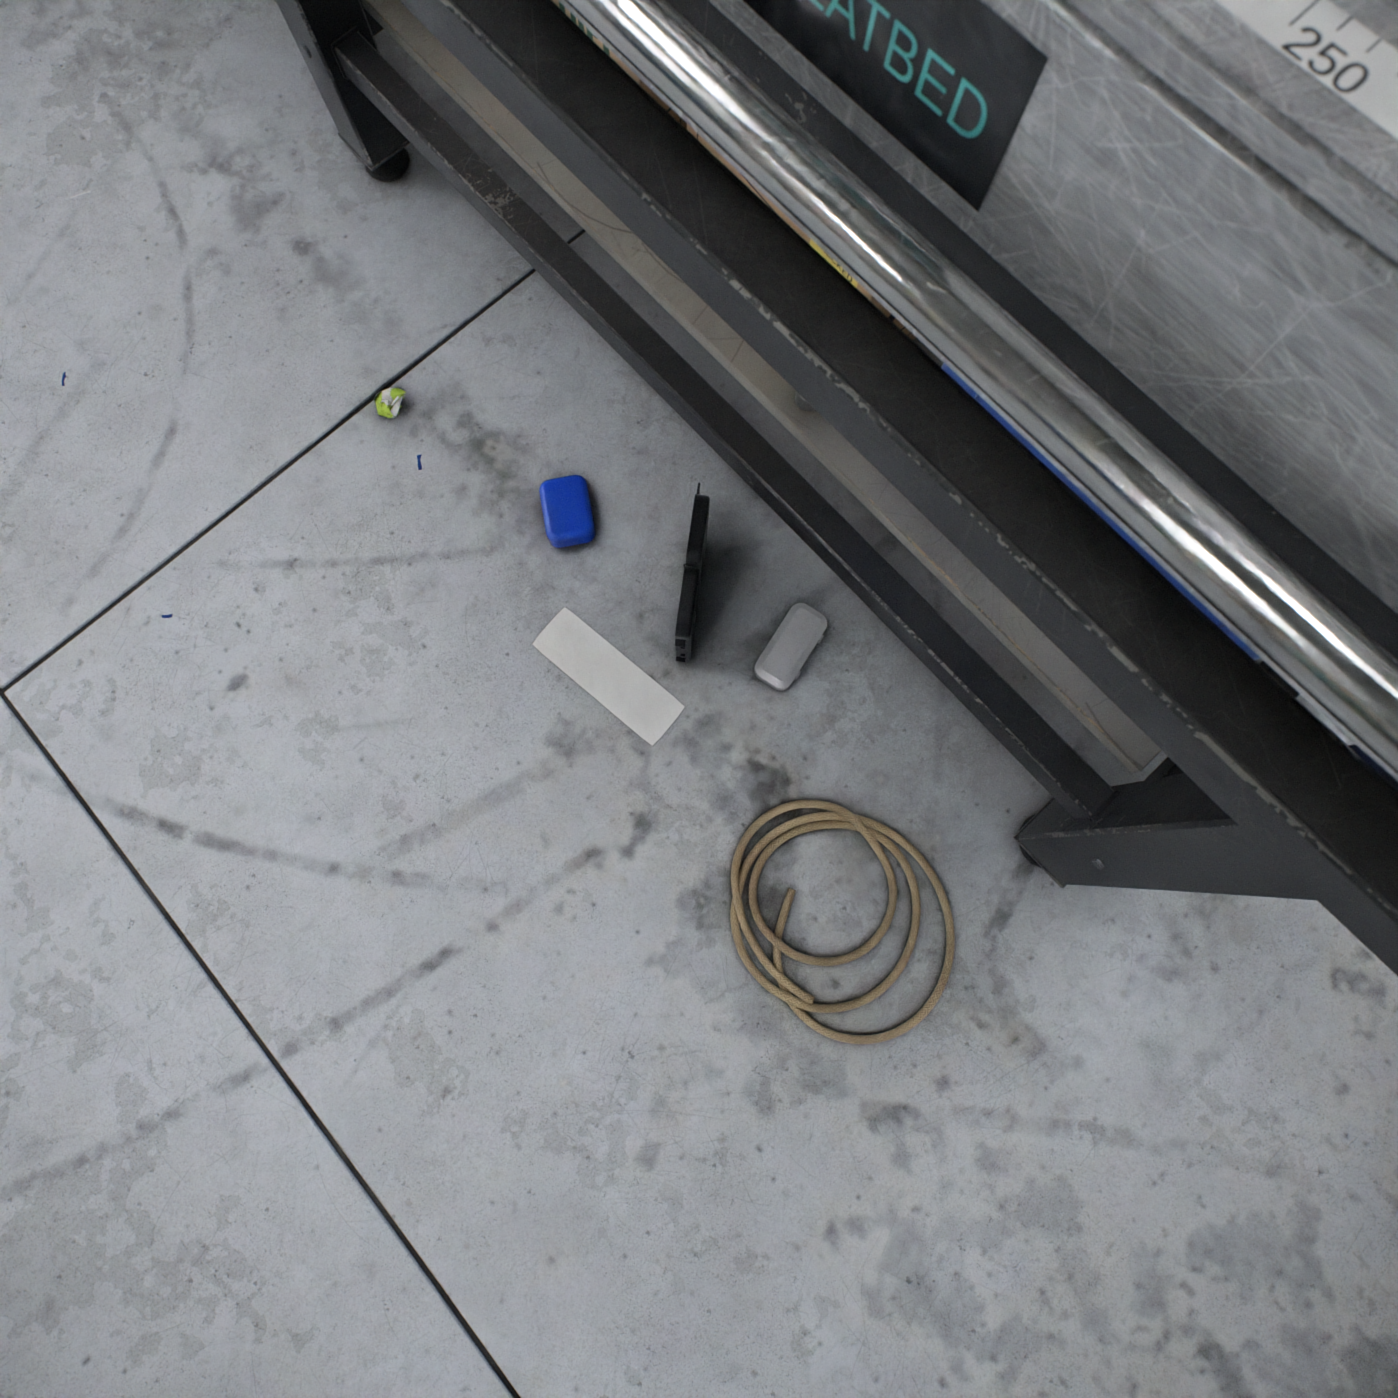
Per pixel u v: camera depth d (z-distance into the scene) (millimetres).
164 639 1137
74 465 1190
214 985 1048
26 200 1278
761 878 1061
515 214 1006
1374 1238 971
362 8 1054
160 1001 1043
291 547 1160
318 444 1191
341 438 1192
